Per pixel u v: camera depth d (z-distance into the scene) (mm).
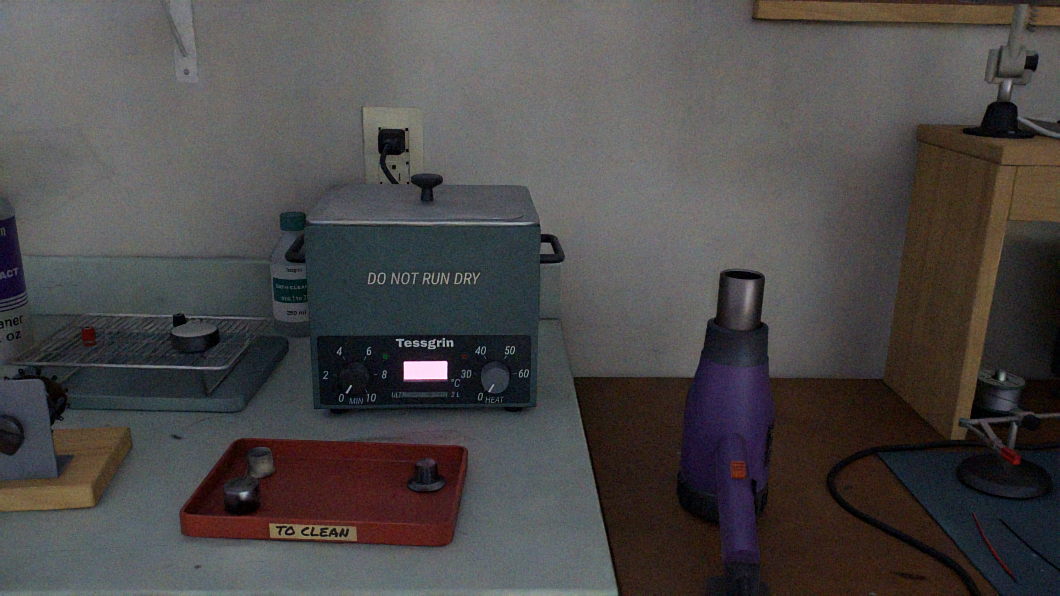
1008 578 723
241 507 638
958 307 944
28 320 925
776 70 1033
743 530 687
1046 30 1030
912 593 707
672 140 1053
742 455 746
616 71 1027
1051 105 1056
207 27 997
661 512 815
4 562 586
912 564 745
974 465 874
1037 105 1056
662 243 1091
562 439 774
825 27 1020
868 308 1126
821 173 1072
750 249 1097
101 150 1034
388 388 798
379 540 612
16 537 614
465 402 807
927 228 1013
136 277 1046
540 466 727
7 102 1014
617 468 893
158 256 1074
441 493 676
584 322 1119
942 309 978
